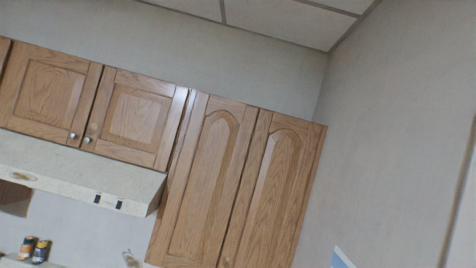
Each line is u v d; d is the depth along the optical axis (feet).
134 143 3.457
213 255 3.402
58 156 3.296
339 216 2.473
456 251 1.127
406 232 1.542
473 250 1.060
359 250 1.982
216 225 3.415
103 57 4.532
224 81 4.537
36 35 4.534
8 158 3.095
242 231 3.423
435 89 1.629
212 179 3.438
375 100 2.386
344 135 2.892
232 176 3.438
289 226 3.423
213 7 4.058
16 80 3.454
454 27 1.610
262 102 4.531
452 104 1.458
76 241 4.426
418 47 1.936
